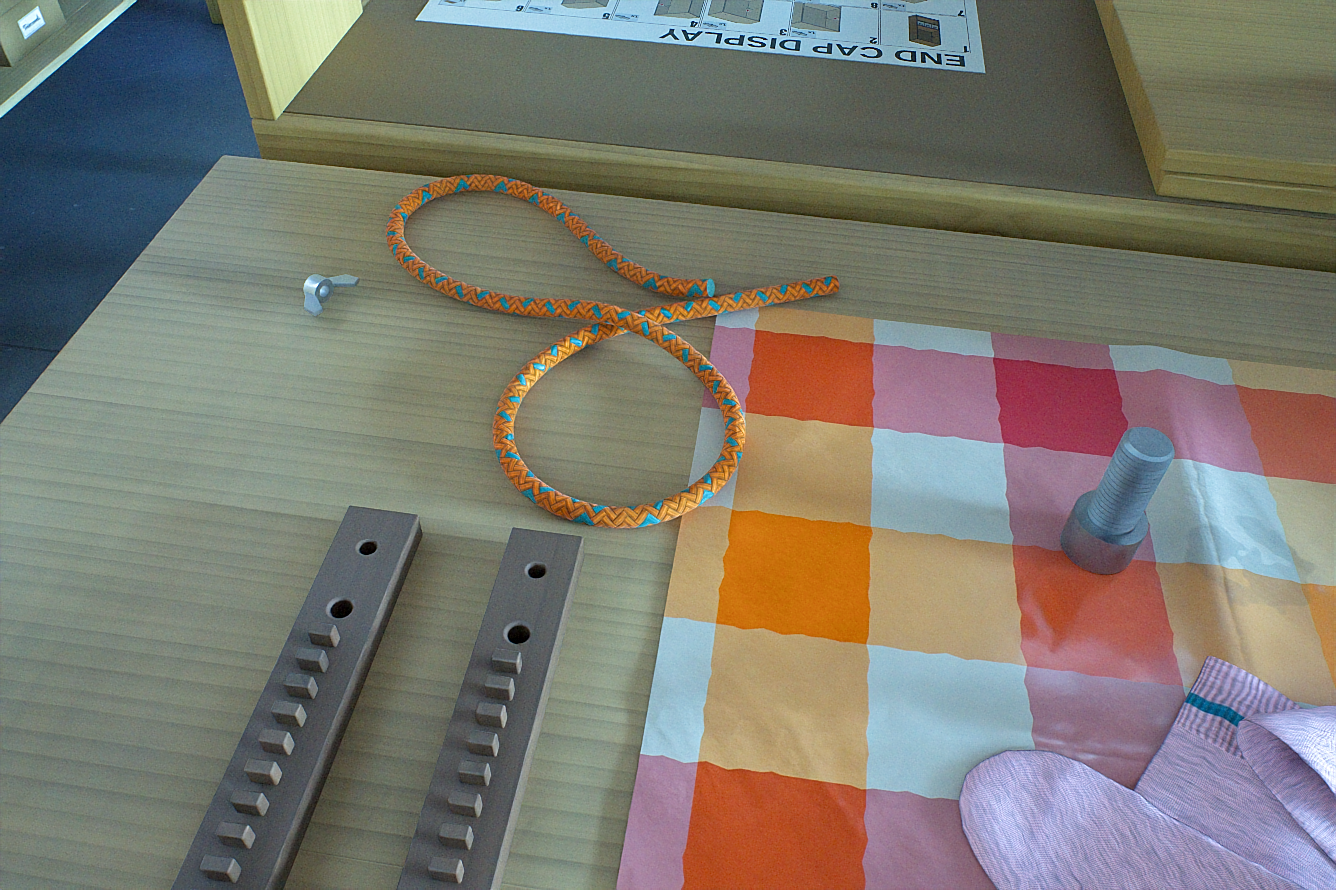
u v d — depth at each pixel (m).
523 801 0.364
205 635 0.407
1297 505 0.466
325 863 0.347
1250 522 0.458
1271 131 0.637
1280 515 0.462
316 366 0.514
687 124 0.682
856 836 0.357
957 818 0.362
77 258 1.963
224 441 0.478
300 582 0.425
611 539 0.444
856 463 0.477
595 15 0.788
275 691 0.375
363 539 0.424
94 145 2.235
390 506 0.454
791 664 0.403
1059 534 0.451
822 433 0.490
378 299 0.551
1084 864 0.349
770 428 0.491
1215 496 0.465
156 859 0.346
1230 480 0.474
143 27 2.619
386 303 0.548
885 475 0.473
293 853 0.345
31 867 0.343
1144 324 0.553
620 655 0.405
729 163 0.651
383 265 0.571
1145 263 0.590
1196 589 0.430
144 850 0.348
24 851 0.347
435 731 0.381
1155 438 0.400
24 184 2.128
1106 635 0.416
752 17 0.792
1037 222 0.642
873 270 0.579
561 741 0.380
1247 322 0.556
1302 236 0.622
